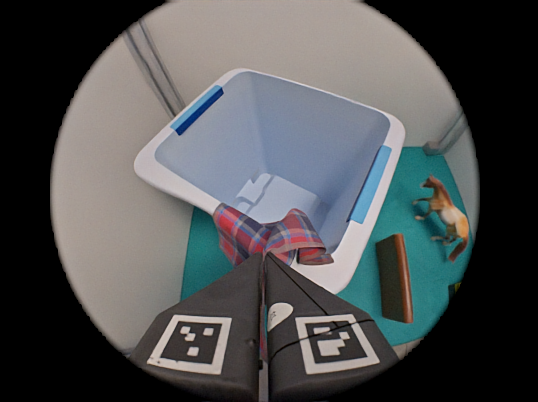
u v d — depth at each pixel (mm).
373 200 203
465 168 498
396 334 392
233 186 511
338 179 443
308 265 169
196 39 339
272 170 591
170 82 407
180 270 496
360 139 322
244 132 444
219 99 332
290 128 401
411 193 551
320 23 314
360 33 323
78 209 226
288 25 320
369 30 315
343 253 182
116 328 260
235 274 86
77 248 218
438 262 452
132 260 326
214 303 61
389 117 256
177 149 305
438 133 558
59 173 195
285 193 570
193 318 53
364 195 204
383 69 388
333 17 301
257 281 83
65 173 205
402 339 383
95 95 248
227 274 87
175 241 483
